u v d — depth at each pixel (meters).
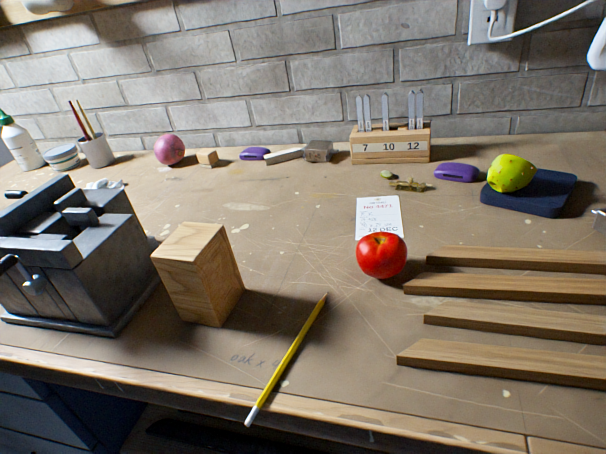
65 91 1.029
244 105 0.912
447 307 0.428
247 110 0.917
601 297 0.411
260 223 0.662
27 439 0.810
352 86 0.818
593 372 0.343
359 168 0.768
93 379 0.456
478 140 0.783
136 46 0.898
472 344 0.385
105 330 0.493
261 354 0.437
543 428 0.327
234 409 0.402
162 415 0.843
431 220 0.590
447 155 0.752
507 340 0.401
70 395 0.681
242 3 0.781
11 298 0.524
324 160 0.811
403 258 0.472
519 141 0.751
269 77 0.856
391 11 0.719
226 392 0.405
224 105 0.926
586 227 0.521
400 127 0.749
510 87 0.739
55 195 0.598
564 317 0.394
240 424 0.797
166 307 0.527
